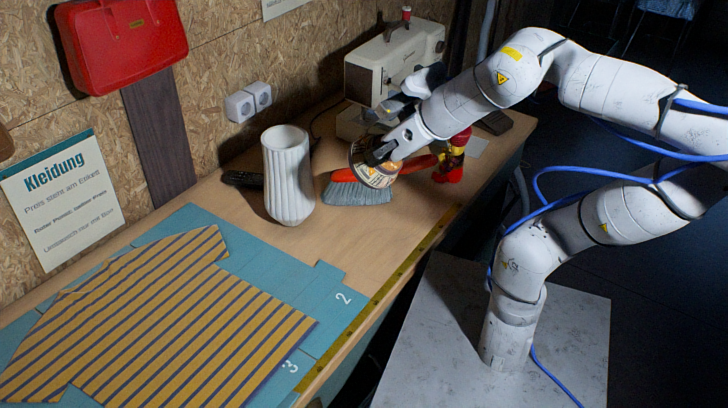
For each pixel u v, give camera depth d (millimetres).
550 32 701
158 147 1342
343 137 1667
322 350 1106
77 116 1140
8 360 1066
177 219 1381
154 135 1318
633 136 3399
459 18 2566
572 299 1225
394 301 1339
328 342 1121
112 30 1018
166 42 1122
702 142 594
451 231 1531
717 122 575
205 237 1330
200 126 1441
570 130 3426
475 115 781
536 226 904
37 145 1093
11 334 1110
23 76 1021
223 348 1096
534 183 839
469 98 756
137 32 1058
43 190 1133
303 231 1373
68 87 1100
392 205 1462
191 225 1367
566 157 3202
